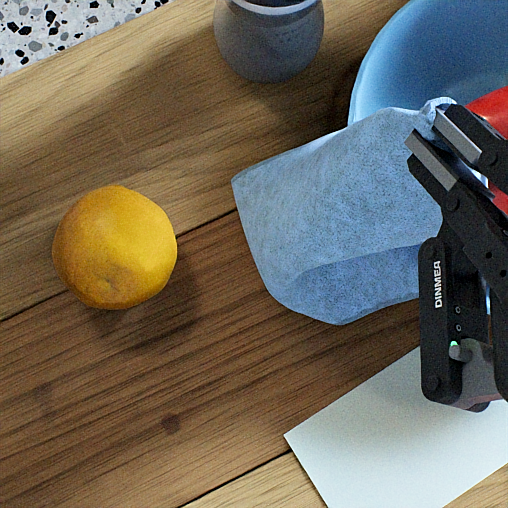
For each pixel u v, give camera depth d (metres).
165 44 0.564
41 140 0.548
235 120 0.553
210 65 0.561
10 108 0.552
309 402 0.516
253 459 0.508
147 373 0.518
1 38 1.509
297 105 0.556
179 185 0.543
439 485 0.506
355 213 0.393
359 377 0.520
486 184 0.412
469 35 0.538
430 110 0.322
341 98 0.558
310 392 0.517
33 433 0.509
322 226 0.410
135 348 0.521
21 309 0.526
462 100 0.555
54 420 0.511
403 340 0.525
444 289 0.299
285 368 0.520
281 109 0.556
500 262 0.278
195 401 0.515
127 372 0.518
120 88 0.557
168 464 0.507
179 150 0.548
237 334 0.524
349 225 0.398
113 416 0.512
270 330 0.525
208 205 0.541
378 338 0.525
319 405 0.516
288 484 0.505
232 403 0.515
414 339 0.525
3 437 0.508
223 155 0.548
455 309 0.299
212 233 0.537
